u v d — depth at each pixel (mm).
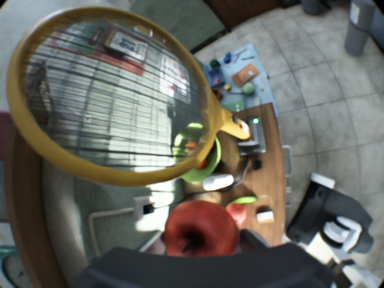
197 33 1374
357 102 419
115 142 394
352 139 475
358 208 308
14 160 76
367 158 362
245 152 391
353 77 407
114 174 78
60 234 196
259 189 363
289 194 822
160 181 106
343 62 448
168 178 113
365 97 350
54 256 146
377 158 285
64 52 241
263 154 368
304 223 570
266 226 323
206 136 184
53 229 185
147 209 377
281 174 321
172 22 1173
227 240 77
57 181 233
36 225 115
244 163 410
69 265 175
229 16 1109
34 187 143
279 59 911
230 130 259
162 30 134
